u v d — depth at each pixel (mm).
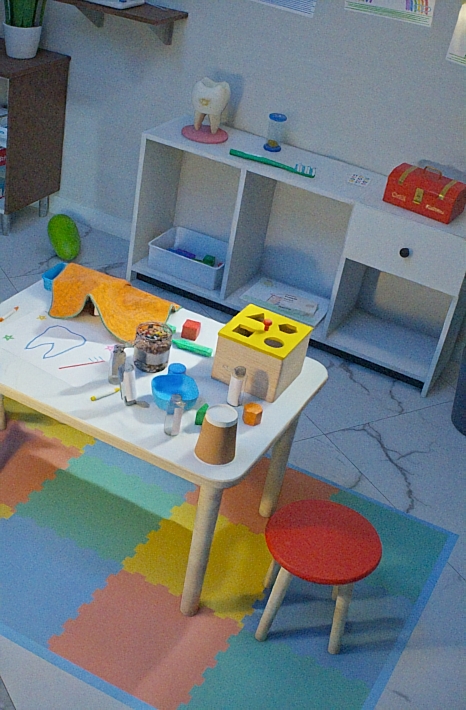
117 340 2226
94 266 3551
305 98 3143
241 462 1908
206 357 2220
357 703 2016
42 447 2605
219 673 2036
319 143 3199
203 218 3541
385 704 2030
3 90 3669
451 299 3215
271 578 2248
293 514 2102
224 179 3417
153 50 3324
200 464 1884
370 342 3219
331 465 2737
